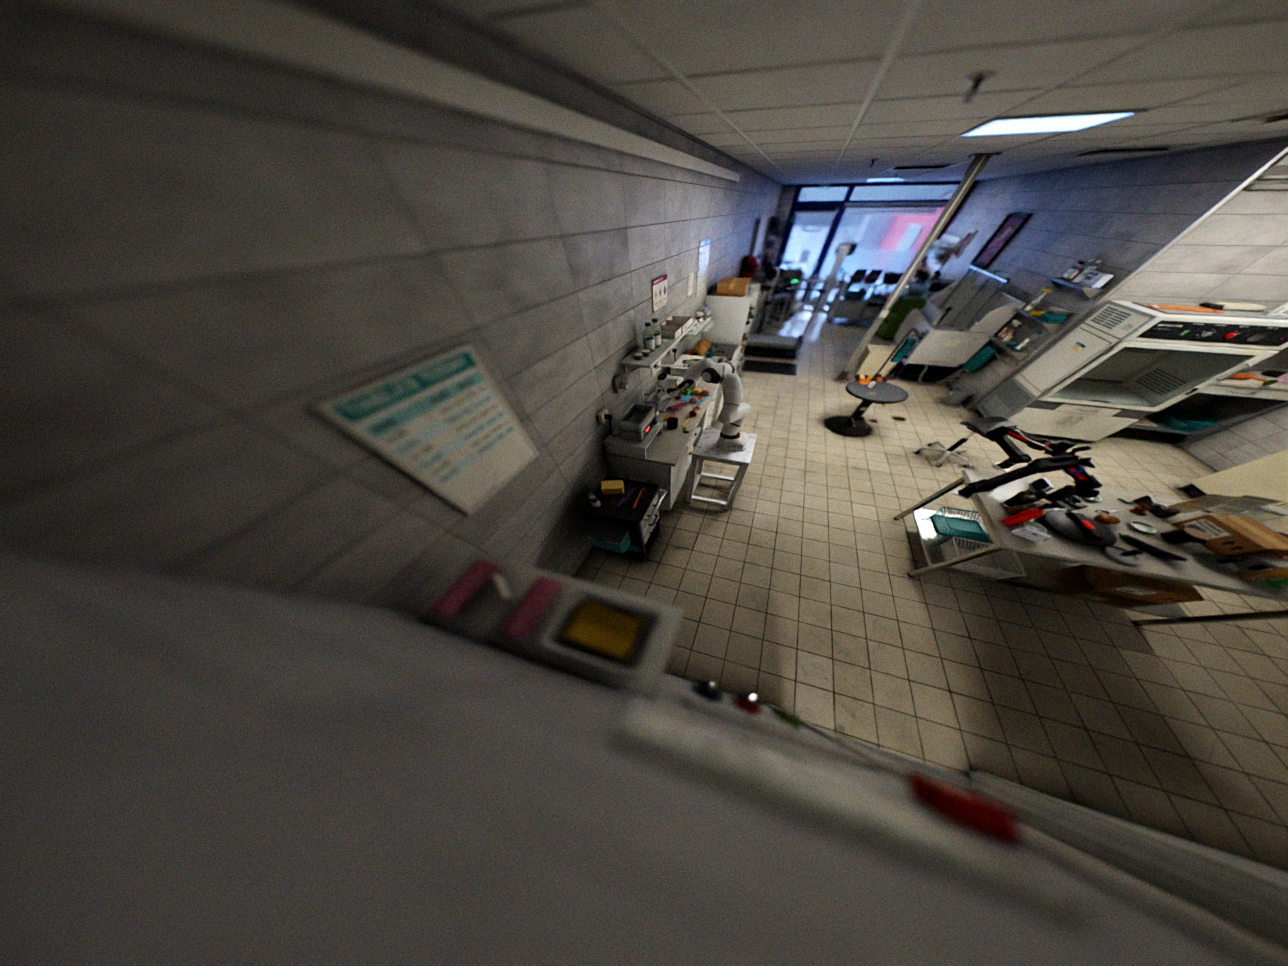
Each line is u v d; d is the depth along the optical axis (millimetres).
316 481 619
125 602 309
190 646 255
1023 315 3345
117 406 399
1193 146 2185
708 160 2038
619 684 708
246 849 109
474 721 278
